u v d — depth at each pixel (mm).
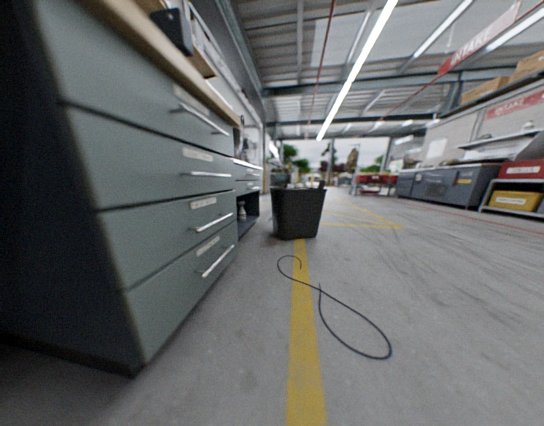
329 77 3635
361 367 353
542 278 683
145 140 255
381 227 1394
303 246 984
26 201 217
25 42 153
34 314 304
